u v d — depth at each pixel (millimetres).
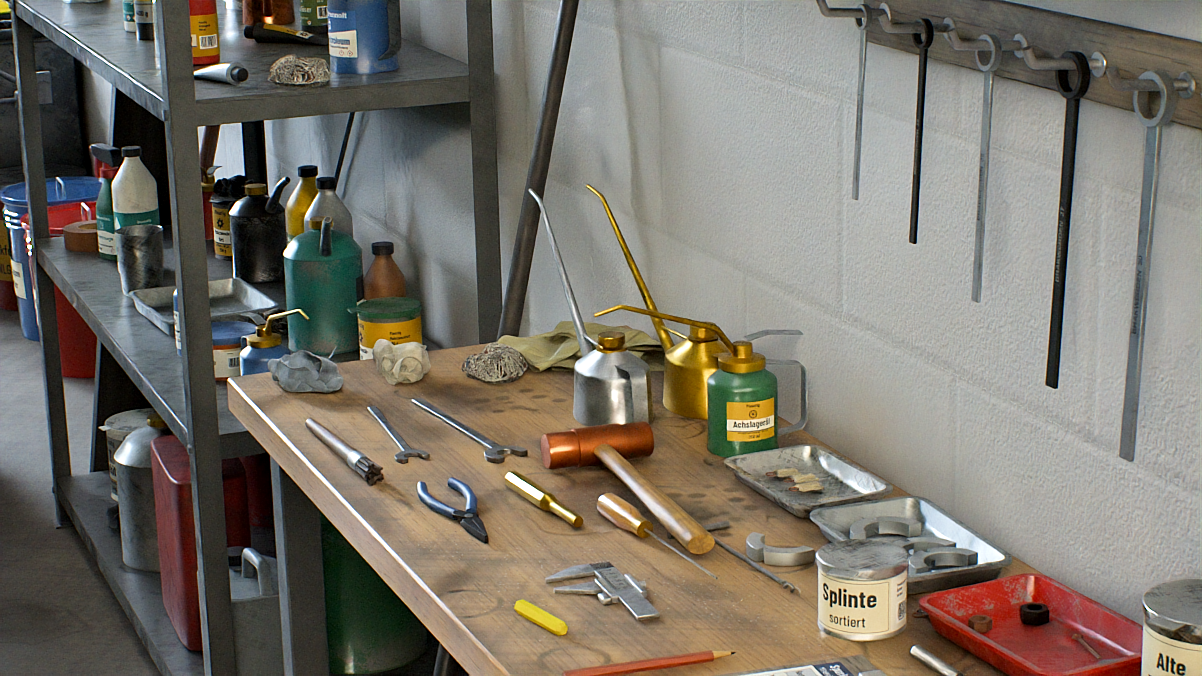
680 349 2834
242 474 4035
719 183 2919
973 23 2281
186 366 3518
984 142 2215
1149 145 1977
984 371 2380
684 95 2985
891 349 2558
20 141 7026
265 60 3770
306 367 2937
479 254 3644
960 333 2415
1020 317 2303
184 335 3503
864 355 2618
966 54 2301
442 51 3865
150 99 3546
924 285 2473
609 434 2636
